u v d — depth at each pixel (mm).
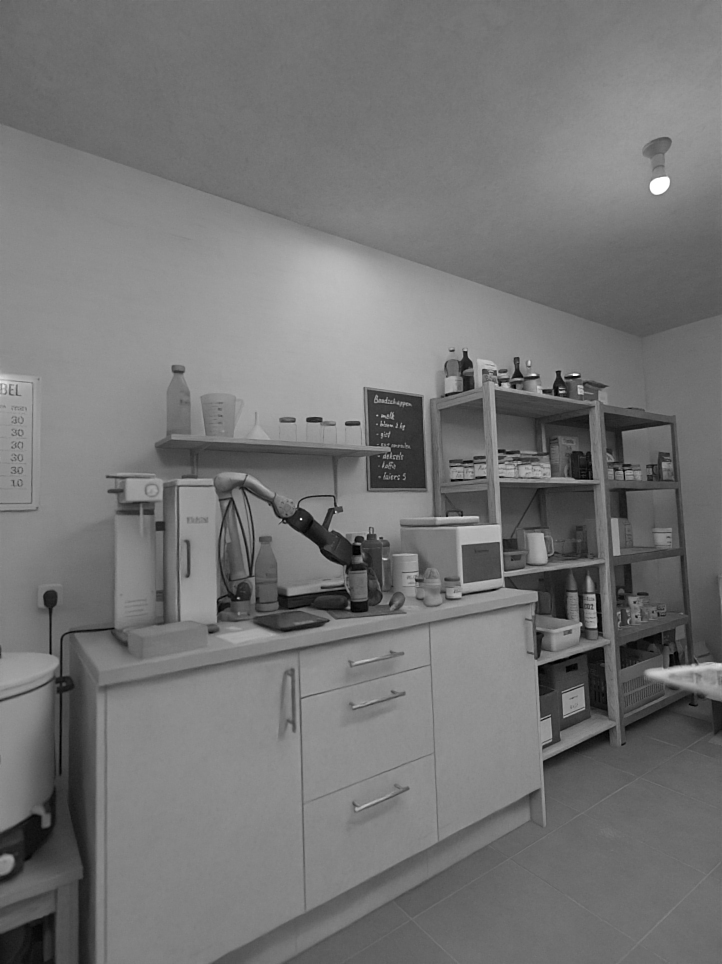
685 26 1389
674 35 1414
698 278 2943
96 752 1162
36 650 1594
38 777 1263
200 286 1982
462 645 1831
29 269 1660
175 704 1264
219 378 1997
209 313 1994
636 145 1841
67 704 1630
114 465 1760
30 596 1596
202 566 1519
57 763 1603
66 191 1740
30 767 1240
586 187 2073
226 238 2058
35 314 1661
